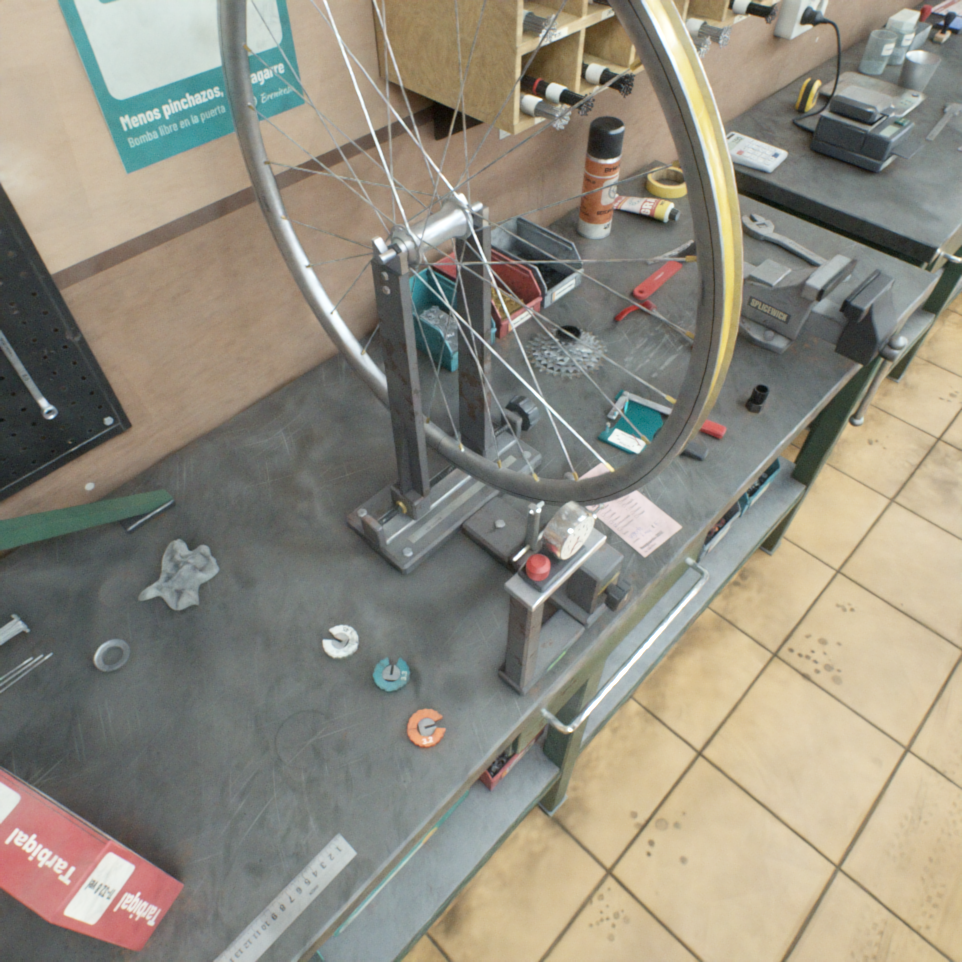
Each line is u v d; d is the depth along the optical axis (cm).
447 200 70.0
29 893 54.1
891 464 220.3
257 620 88.7
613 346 121.0
